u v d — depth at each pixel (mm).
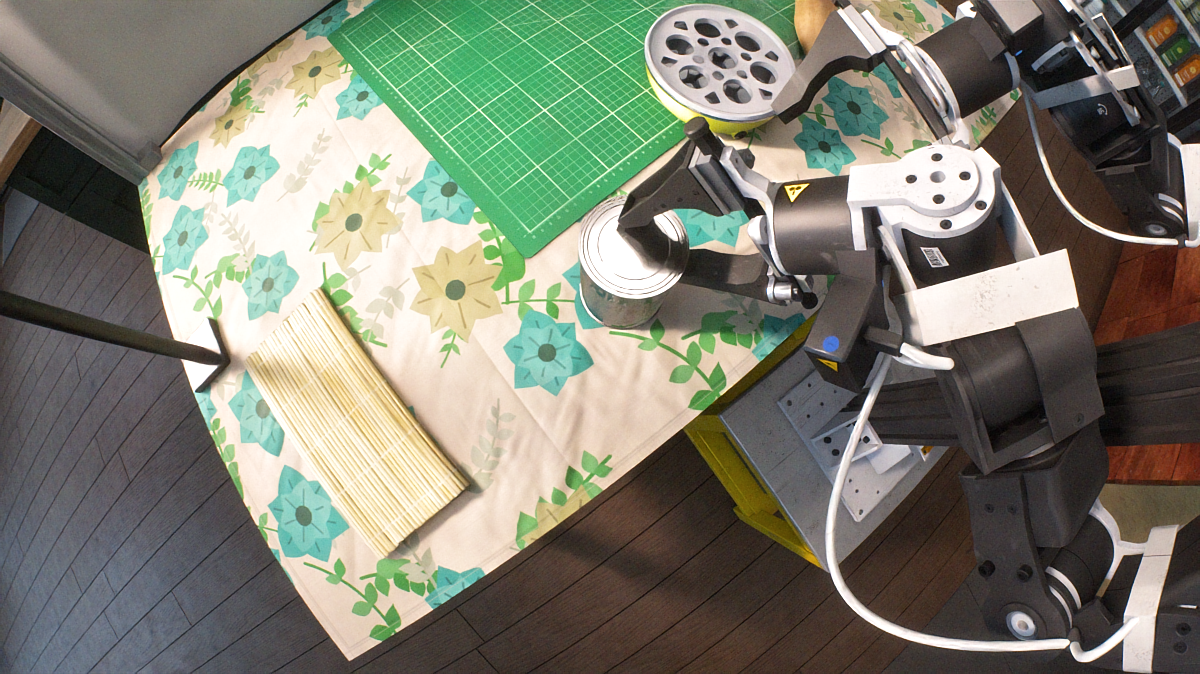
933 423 435
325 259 417
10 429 990
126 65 319
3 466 949
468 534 375
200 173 436
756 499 931
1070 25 135
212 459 1046
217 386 390
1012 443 159
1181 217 160
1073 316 137
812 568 1042
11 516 907
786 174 445
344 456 375
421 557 369
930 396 445
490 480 384
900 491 625
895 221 183
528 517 379
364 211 427
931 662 976
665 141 444
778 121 457
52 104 239
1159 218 177
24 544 893
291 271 414
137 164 409
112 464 1017
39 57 198
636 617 1015
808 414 636
